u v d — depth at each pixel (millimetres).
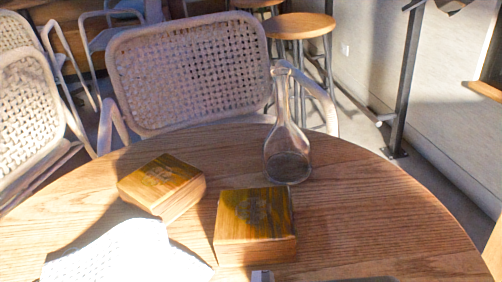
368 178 450
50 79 1054
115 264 326
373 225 384
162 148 555
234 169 492
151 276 323
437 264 336
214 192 455
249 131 574
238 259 348
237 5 1862
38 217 446
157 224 368
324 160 490
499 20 1118
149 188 408
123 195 426
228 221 353
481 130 1267
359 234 375
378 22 1798
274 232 335
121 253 334
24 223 439
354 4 2010
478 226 1281
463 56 1276
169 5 3253
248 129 579
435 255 344
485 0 1131
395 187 431
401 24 1607
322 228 387
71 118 1184
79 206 456
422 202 406
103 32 2455
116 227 358
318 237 377
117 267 324
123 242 343
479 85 1217
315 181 455
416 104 1629
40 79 1020
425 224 378
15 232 427
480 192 1334
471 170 1362
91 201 462
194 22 1023
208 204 437
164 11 2933
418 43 1361
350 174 460
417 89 1596
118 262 328
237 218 355
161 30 1005
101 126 800
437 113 1492
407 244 358
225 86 1136
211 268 357
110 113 868
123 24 2728
